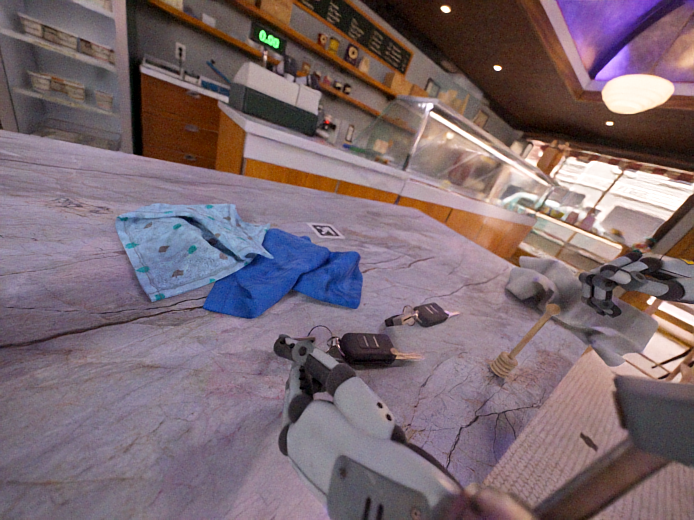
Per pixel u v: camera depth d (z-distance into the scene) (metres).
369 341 0.251
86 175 0.382
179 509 0.123
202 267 0.264
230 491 0.135
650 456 0.070
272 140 0.885
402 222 0.815
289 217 0.515
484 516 0.080
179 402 0.163
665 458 0.068
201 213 0.337
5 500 0.109
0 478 0.113
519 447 1.124
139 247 0.272
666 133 3.074
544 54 2.448
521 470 1.031
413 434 0.197
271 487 0.142
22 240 0.234
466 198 1.746
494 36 2.469
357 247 0.498
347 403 0.121
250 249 0.298
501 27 2.296
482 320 0.406
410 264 0.514
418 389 0.238
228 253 0.319
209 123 2.141
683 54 2.456
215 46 2.196
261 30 0.962
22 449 0.123
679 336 1.707
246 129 0.811
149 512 0.119
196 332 0.211
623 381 0.080
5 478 0.114
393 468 0.099
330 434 0.111
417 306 0.345
